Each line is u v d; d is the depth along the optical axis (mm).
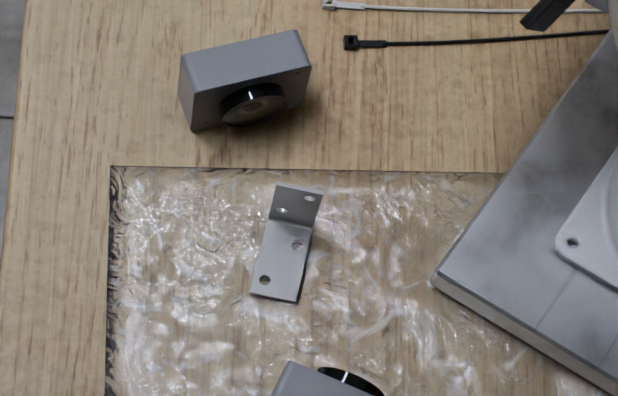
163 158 720
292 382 637
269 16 756
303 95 728
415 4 767
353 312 700
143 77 736
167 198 713
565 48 766
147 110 729
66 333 682
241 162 724
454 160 735
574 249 696
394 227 718
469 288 689
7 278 690
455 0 770
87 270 695
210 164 722
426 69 753
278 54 700
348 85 745
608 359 682
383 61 752
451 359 696
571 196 712
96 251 699
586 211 704
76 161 715
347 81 746
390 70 751
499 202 707
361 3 763
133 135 723
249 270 703
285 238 706
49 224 702
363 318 699
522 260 697
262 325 693
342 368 689
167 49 743
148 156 720
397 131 738
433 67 754
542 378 696
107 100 729
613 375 679
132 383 676
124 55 740
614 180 699
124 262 698
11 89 1718
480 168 735
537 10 626
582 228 700
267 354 688
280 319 695
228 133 729
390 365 692
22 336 680
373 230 717
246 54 698
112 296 691
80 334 683
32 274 692
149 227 706
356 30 758
